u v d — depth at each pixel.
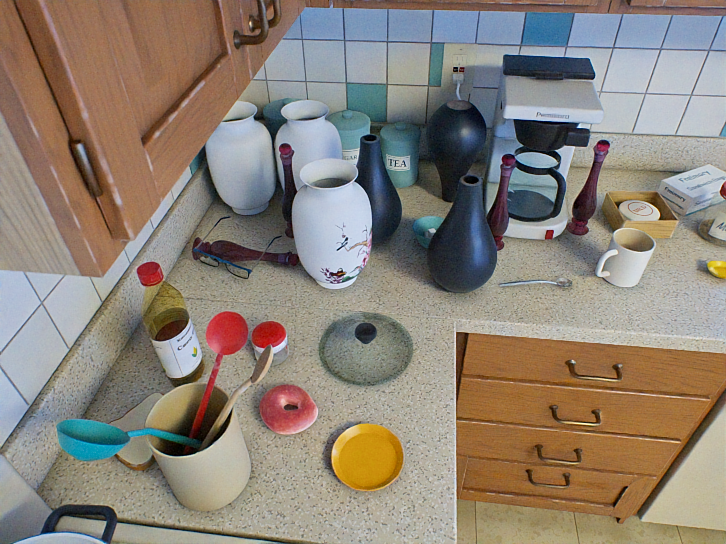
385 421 0.865
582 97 1.056
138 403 0.898
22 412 0.761
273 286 1.113
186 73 0.518
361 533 0.732
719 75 1.273
